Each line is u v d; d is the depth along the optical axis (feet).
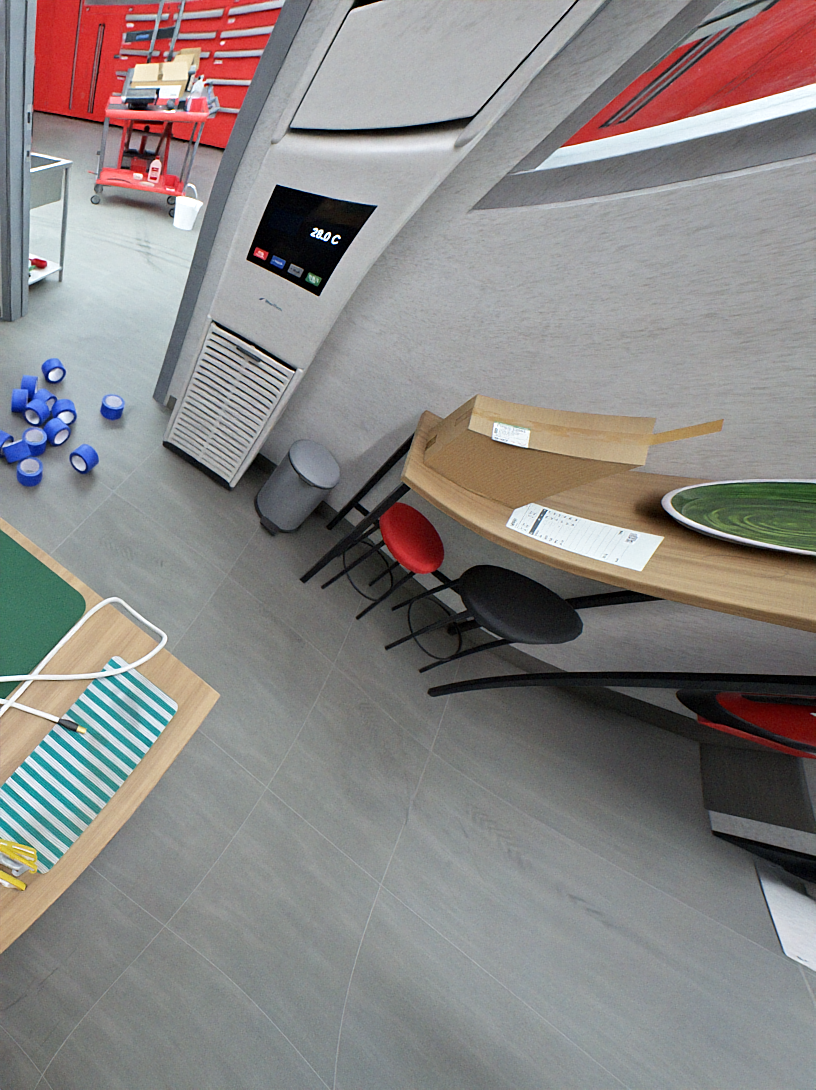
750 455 3.130
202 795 4.409
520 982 3.502
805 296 2.775
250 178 3.580
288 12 2.980
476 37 2.279
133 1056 3.230
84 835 1.743
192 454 6.134
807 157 2.624
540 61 2.238
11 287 7.437
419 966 3.490
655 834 4.042
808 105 2.602
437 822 4.004
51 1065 3.218
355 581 5.499
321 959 3.501
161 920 3.818
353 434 4.754
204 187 13.212
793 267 2.739
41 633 2.147
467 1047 3.322
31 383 6.793
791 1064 3.512
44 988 3.543
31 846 1.718
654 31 2.565
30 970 3.642
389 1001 3.387
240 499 6.143
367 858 3.883
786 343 2.863
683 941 3.723
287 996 3.386
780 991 3.665
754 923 3.824
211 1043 3.256
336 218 2.804
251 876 3.941
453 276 3.142
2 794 1.820
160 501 6.135
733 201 2.683
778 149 2.640
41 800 1.805
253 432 5.077
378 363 3.914
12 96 4.536
